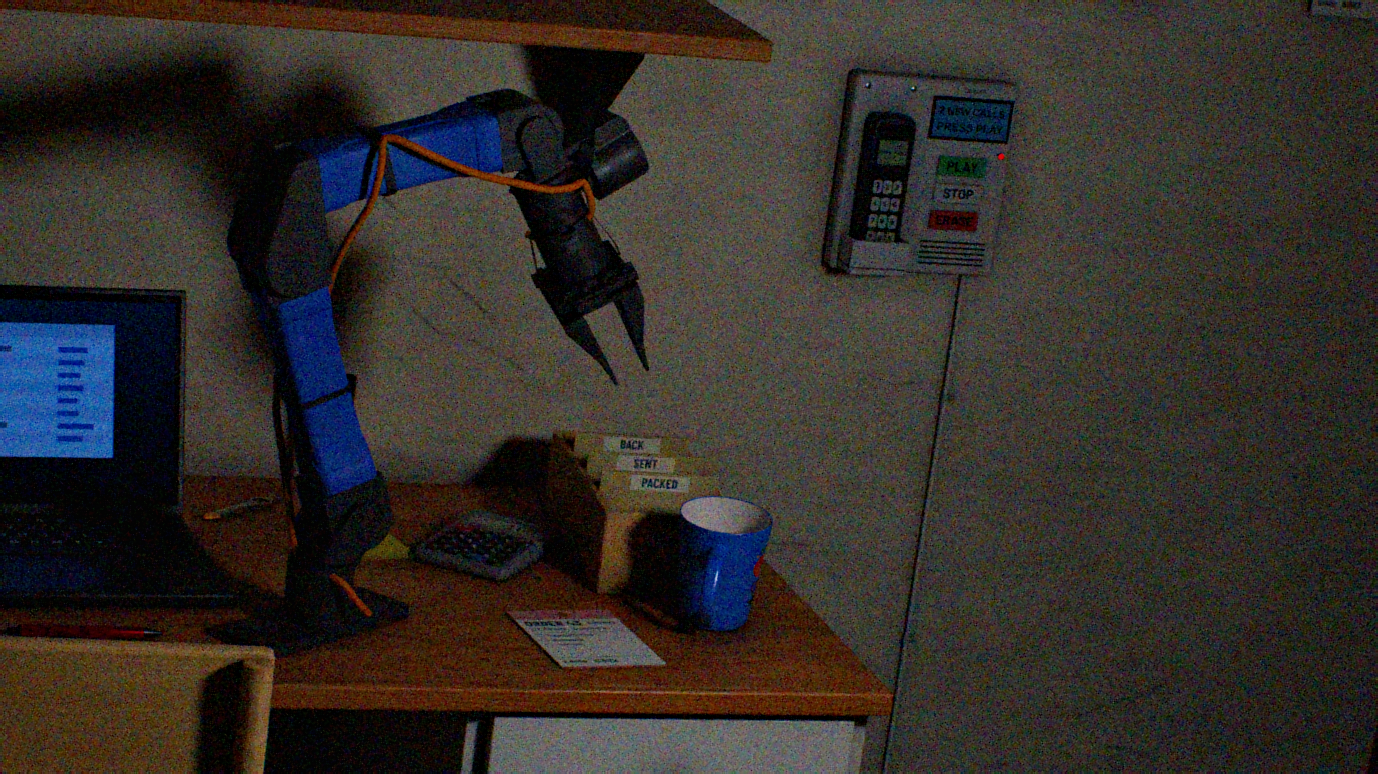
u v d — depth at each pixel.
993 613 3.970
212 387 3.614
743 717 3.235
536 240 3.209
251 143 3.548
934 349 3.848
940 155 3.748
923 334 3.839
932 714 3.986
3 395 3.362
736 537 3.307
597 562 3.420
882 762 3.986
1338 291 3.980
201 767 2.842
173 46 3.494
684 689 3.191
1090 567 3.990
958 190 3.763
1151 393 3.946
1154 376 3.941
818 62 3.706
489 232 3.653
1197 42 3.832
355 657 3.158
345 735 3.611
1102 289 3.888
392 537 3.473
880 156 3.696
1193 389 3.961
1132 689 4.057
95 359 3.397
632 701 3.174
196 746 2.836
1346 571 4.097
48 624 3.133
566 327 3.203
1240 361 3.968
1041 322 3.877
